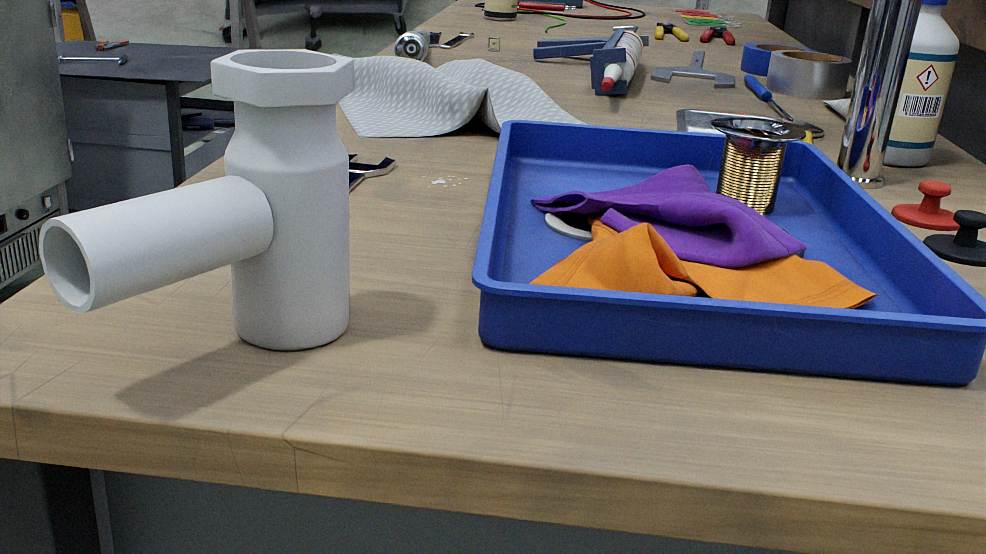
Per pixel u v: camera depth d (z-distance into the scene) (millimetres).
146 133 2658
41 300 480
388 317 487
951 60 826
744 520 367
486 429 390
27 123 2226
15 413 386
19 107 2187
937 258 513
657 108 1051
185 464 387
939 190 691
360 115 920
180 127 2647
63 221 345
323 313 442
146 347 439
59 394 395
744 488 362
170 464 388
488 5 1725
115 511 493
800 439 398
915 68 824
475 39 1479
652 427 400
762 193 677
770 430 404
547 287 439
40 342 437
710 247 575
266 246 417
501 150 676
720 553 460
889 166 864
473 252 585
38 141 2279
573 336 450
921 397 441
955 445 402
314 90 397
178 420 382
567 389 427
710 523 370
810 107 1115
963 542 360
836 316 432
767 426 407
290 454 379
